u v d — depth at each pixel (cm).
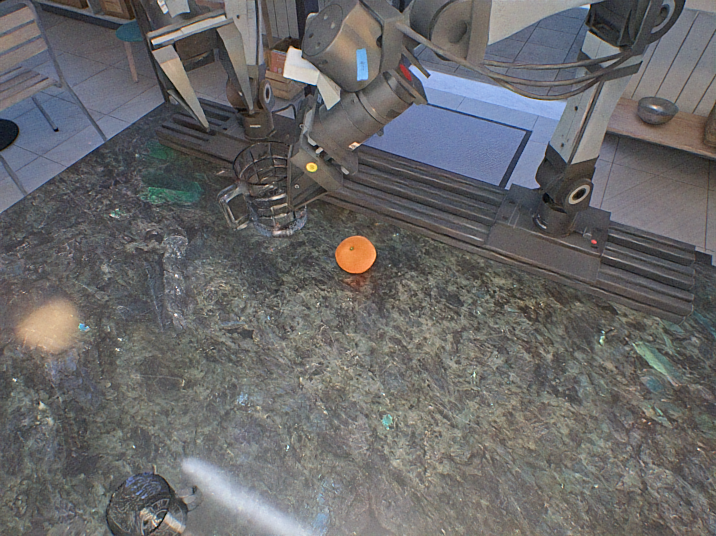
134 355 71.6
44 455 61.7
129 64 311.1
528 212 83.7
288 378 69.0
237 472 60.3
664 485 59.1
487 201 90.5
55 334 74.1
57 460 61.3
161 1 56.3
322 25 43.8
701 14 203.0
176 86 56.4
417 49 324.7
